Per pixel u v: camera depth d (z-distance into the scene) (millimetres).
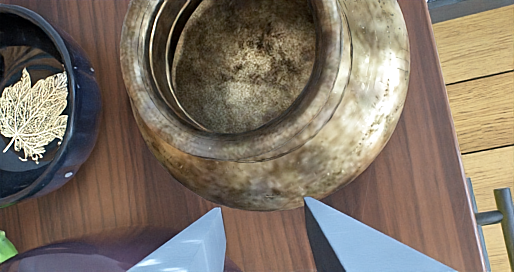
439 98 309
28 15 322
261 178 246
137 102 225
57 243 274
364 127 238
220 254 123
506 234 389
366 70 235
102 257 257
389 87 239
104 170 367
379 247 94
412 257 88
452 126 306
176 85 317
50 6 387
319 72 205
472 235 300
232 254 338
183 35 316
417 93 312
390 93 239
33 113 373
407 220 310
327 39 204
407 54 246
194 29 318
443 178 306
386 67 238
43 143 369
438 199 306
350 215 319
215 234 120
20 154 373
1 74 379
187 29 316
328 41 204
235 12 321
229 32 327
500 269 801
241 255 337
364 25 236
